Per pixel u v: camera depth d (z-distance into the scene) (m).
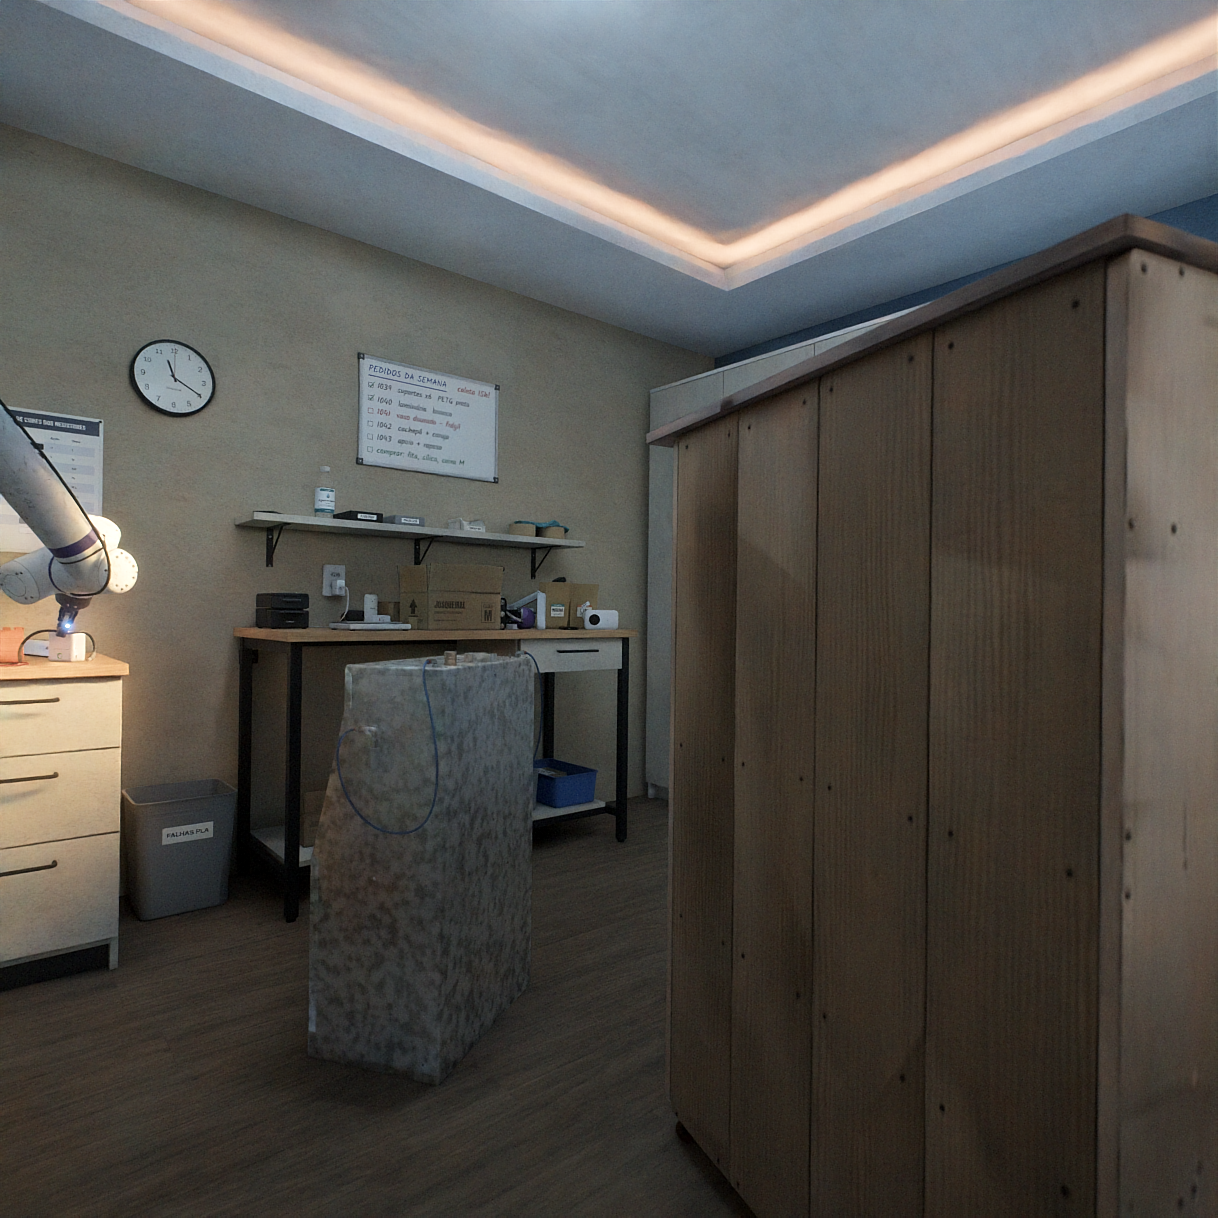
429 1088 1.523
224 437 2.713
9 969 1.894
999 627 0.777
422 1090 1.517
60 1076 1.547
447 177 2.574
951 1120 0.823
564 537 3.680
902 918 0.890
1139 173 2.501
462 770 1.609
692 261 3.536
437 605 2.636
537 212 2.792
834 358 0.984
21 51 2.014
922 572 0.869
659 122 2.585
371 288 3.056
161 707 2.592
